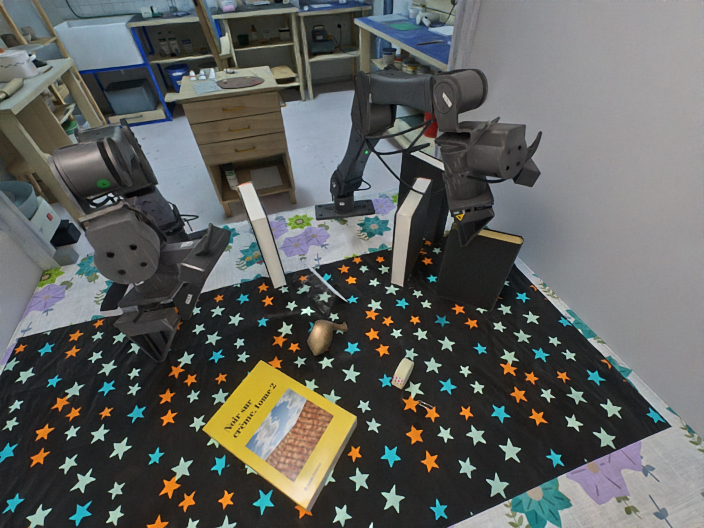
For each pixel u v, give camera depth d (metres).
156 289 0.447
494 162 0.459
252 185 0.774
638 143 0.529
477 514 0.487
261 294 0.801
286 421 0.555
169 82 3.866
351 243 0.931
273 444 0.531
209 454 0.558
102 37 3.009
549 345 0.679
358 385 0.634
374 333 0.716
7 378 0.674
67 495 0.524
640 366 0.617
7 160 2.267
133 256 0.357
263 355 0.688
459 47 0.831
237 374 0.660
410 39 2.149
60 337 0.741
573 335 0.693
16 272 0.806
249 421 0.558
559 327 0.708
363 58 2.991
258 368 0.627
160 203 0.725
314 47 3.725
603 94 0.562
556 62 0.630
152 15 3.104
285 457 0.517
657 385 0.595
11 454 0.570
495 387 0.620
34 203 1.717
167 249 0.441
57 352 0.713
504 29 0.729
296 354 0.680
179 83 3.541
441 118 0.503
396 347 0.688
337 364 0.656
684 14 0.439
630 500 0.492
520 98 0.733
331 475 0.529
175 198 2.522
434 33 2.250
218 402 0.621
